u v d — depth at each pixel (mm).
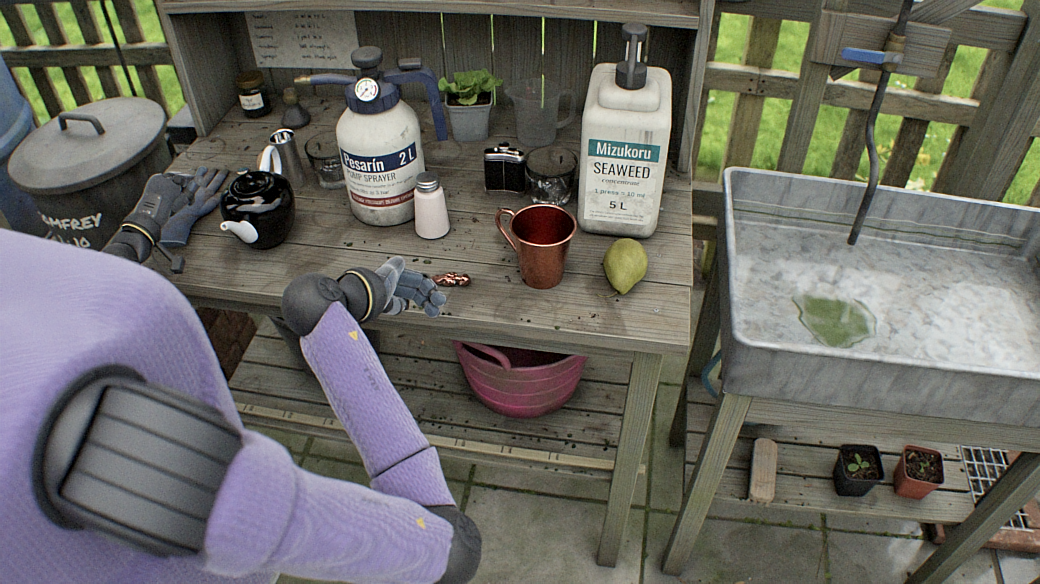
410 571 604
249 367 1676
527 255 1027
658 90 1002
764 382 1066
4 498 389
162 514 404
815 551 1637
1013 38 1423
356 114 1076
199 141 1422
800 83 1282
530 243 1000
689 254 1130
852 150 1901
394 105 1077
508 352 1688
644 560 1649
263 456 477
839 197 1297
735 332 1015
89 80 3543
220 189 1293
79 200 1452
